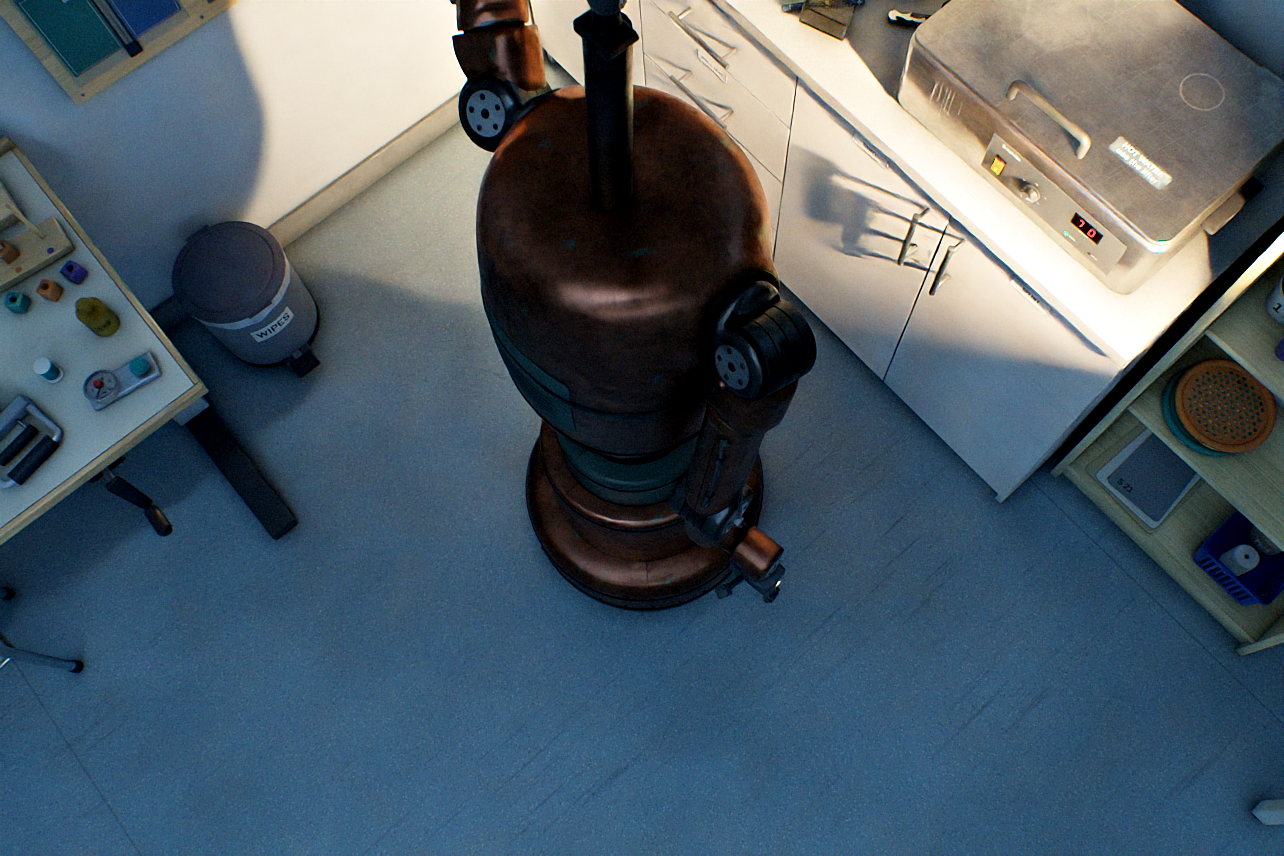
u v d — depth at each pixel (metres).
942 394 2.380
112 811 2.369
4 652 2.240
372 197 2.874
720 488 1.585
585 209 1.356
